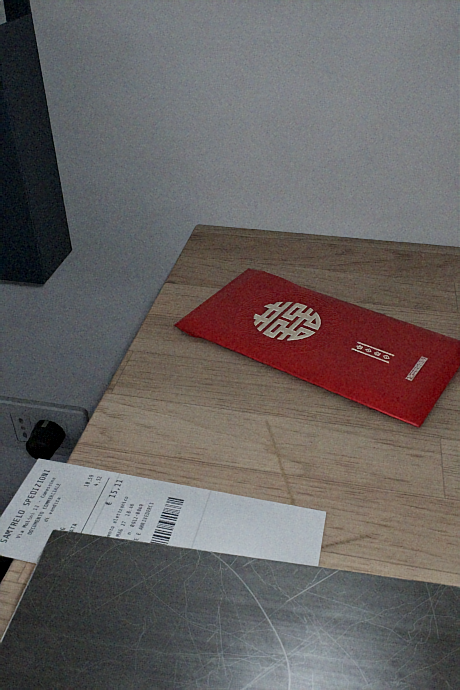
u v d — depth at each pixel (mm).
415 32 439
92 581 234
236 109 494
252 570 238
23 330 675
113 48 486
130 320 638
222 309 436
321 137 493
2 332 683
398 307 449
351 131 486
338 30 447
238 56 471
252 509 309
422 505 311
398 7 432
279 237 534
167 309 449
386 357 392
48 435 726
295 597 229
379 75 459
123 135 525
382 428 353
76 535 250
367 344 403
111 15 472
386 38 444
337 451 340
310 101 479
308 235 536
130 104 508
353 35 447
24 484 322
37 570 238
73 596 230
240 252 514
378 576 235
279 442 345
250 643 215
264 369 395
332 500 314
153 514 307
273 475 327
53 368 699
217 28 463
